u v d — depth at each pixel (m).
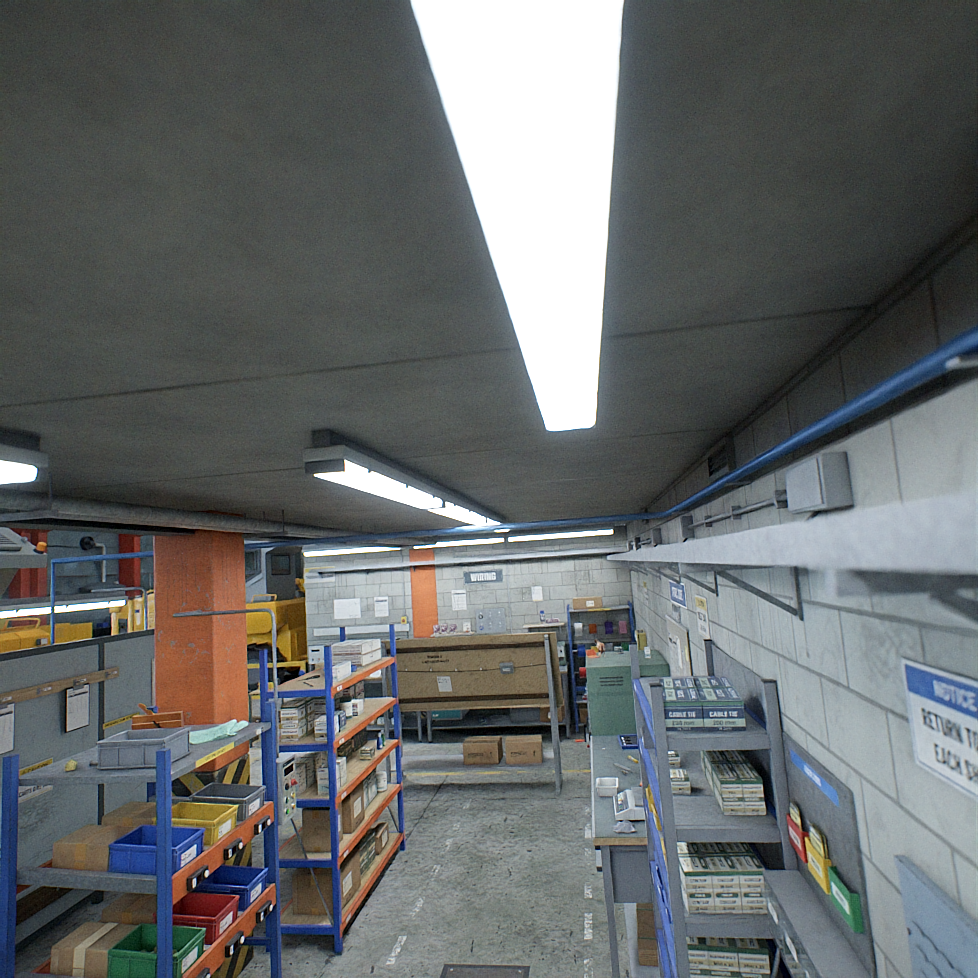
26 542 8.808
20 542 8.747
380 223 0.870
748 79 0.653
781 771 2.218
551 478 3.657
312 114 0.659
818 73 0.652
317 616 10.159
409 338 1.305
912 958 1.358
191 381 1.488
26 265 0.923
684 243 0.985
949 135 0.769
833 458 1.504
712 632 3.384
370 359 1.417
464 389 1.706
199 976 2.684
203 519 3.472
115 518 3.048
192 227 0.851
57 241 0.865
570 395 1.303
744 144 0.756
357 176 0.765
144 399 1.605
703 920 2.234
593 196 0.596
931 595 0.753
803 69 0.645
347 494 3.753
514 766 6.843
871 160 0.807
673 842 2.248
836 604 1.647
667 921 2.784
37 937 4.519
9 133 0.661
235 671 4.218
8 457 1.760
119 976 2.643
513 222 0.630
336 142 0.703
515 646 7.000
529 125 0.493
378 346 1.339
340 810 4.543
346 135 0.693
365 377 1.544
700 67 0.632
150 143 0.687
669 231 0.946
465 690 7.340
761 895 2.259
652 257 1.024
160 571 4.106
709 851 2.426
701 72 0.639
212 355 1.328
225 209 0.815
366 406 1.812
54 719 4.788
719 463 2.768
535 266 0.726
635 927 3.897
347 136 0.695
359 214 0.845
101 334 1.184
